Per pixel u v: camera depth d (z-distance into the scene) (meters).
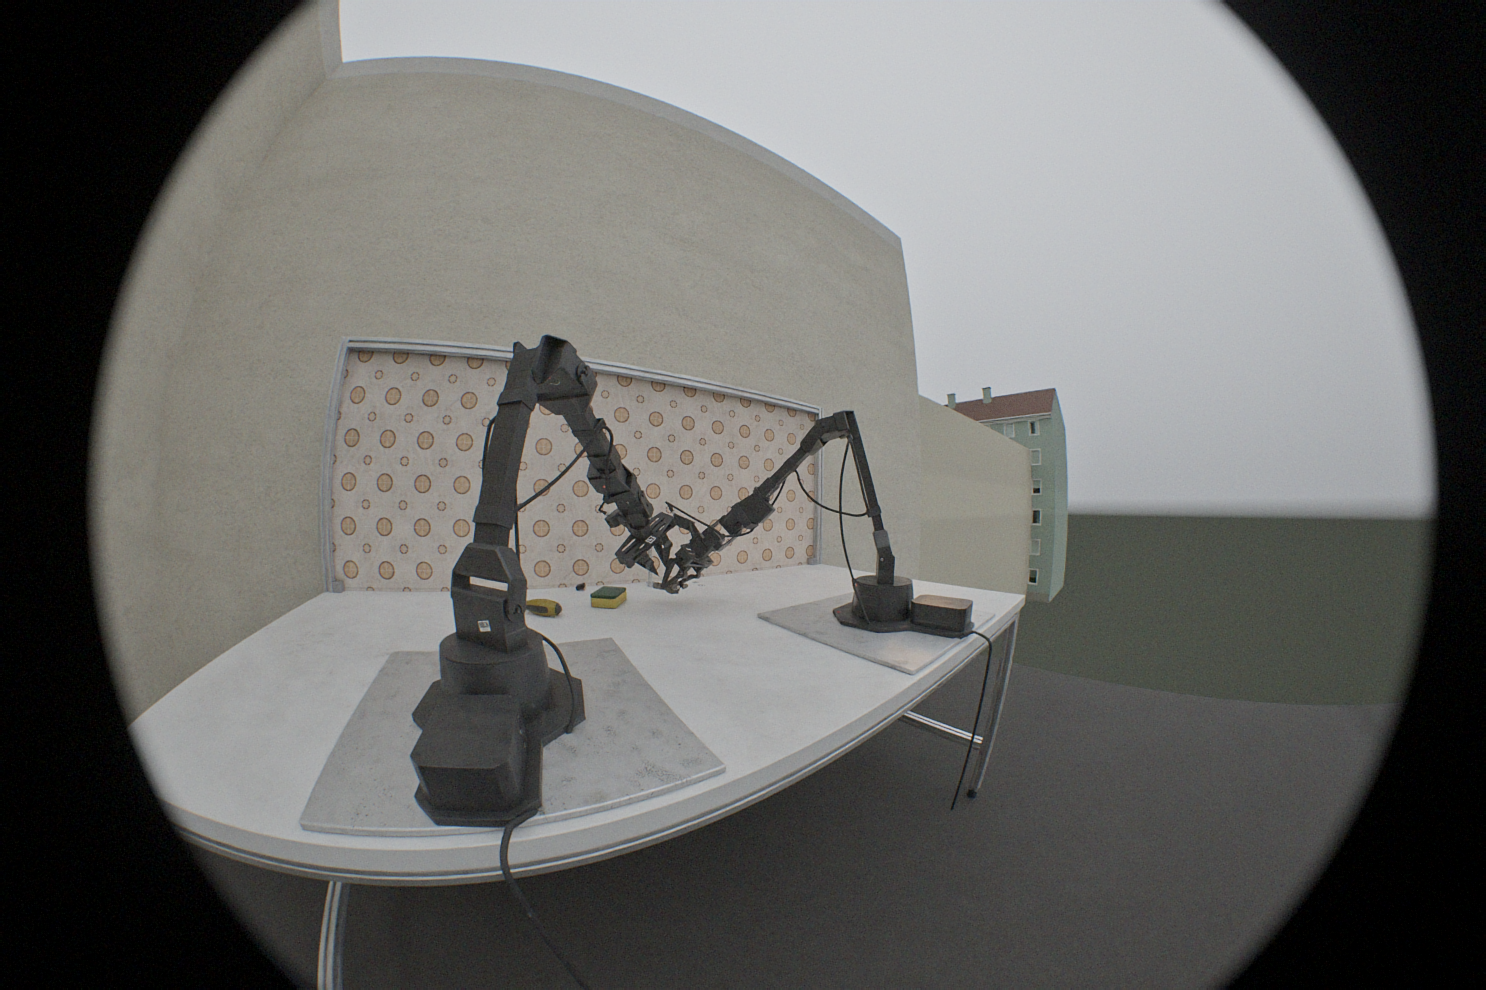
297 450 0.501
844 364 1.748
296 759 0.100
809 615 0.772
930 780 0.975
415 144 0.546
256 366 0.361
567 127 0.886
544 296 0.951
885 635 0.633
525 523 0.873
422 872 0.110
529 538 0.879
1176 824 0.351
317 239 0.419
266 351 0.381
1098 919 0.239
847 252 1.805
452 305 0.778
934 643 0.575
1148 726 0.849
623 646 0.575
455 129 0.623
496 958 0.230
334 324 0.539
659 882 0.587
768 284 1.473
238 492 0.348
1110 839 0.455
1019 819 0.686
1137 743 0.789
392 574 0.636
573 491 0.957
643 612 0.779
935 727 0.998
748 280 1.411
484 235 0.801
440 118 0.567
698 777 0.267
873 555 1.869
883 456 1.921
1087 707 1.161
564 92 0.835
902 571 2.038
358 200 0.481
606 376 1.007
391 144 0.483
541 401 0.464
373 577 0.599
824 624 0.709
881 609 0.687
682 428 1.165
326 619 0.374
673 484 1.147
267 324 0.363
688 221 1.237
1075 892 0.352
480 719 0.220
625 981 0.283
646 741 0.310
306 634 0.295
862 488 0.710
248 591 0.357
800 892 0.579
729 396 1.273
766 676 0.497
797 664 0.539
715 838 0.770
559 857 0.185
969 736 0.915
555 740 0.284
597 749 0.284
